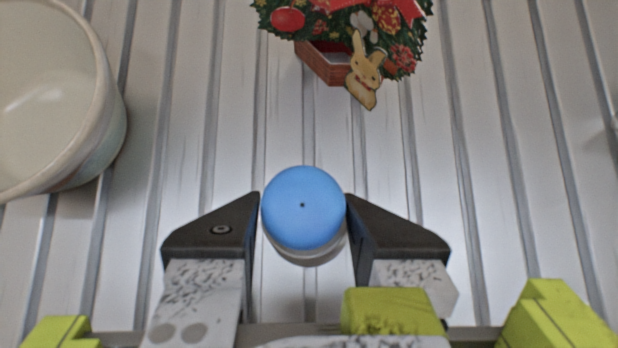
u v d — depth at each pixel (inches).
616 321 8.89
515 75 10.76
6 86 10.14
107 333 3.81
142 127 10.56
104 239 9.70
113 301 9.27
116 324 9.12
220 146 10.35
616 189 9.77
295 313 9.10
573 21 11.21
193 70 11.04
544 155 10.07
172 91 10.86
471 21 11.30
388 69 8.83
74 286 9.39
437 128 10.36
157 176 10.51
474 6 11.44
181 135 10.47
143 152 10.35
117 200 9.99
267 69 11.00
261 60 11.62
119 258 9.56
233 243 4.02
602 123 10.29
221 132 10.47
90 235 9.74
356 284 5.08
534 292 3.90
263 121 11.04
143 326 9.53
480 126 10.35
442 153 10.15
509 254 9.37
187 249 3.89
